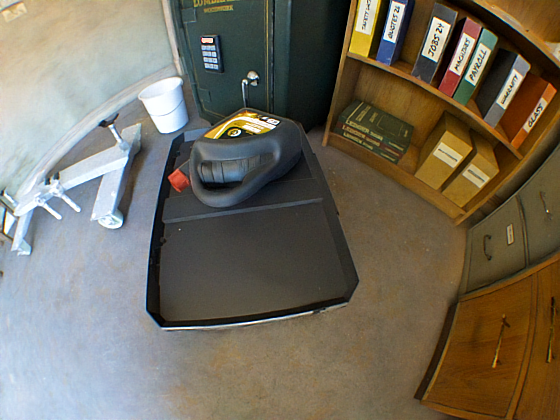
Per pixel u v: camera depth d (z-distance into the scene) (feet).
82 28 1.722
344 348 1.699
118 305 1.768
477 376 0.749
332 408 1.360
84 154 3.203
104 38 2.484
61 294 1.659
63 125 2.901
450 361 1.194
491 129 1.314
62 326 1.421
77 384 1.041
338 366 1.602
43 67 1.446
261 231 1.389
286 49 1.413
